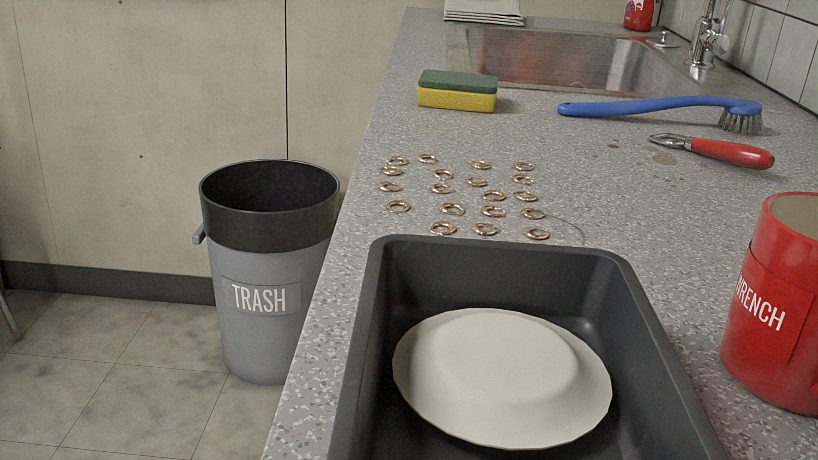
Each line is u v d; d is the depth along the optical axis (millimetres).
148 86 1711
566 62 1372
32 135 1785
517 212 548
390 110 785
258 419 1587
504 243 387
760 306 338
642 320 326
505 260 386
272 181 1764
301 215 1485
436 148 675
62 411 1561
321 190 1729
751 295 344
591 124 786
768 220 332
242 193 1743
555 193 589
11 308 1920
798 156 733
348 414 252
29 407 1564
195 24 1635
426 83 791
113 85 1713
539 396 306
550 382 315
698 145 703
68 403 1587
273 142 1764
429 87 793
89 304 1967
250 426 1564
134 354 1773
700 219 559
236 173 1712
